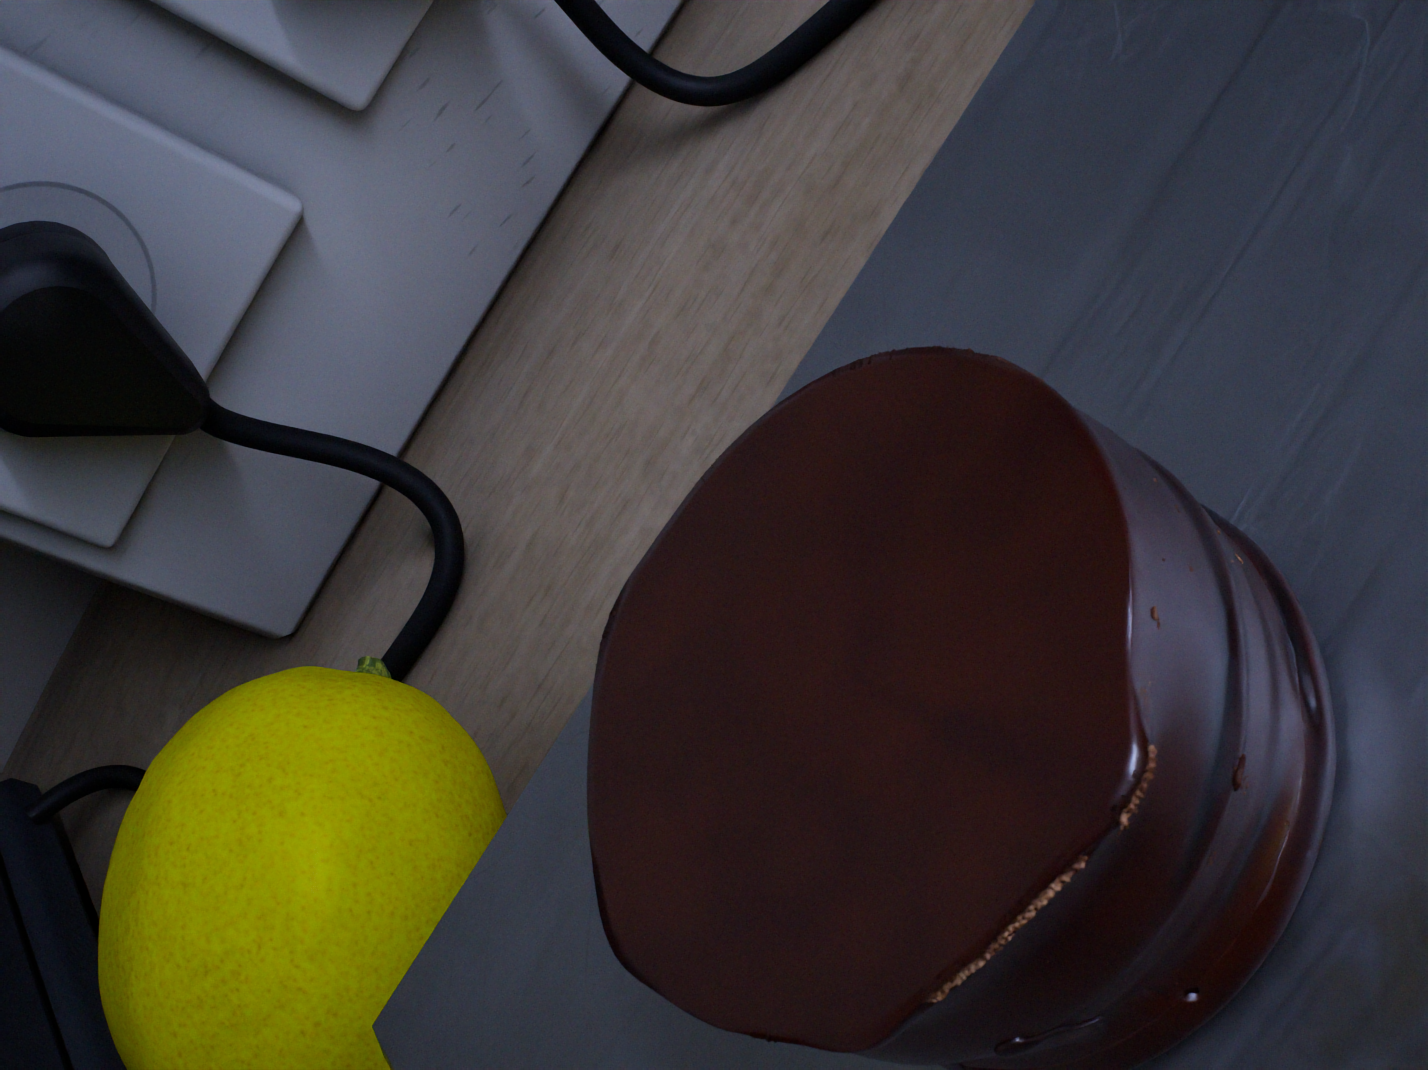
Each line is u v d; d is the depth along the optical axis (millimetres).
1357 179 174
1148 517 140
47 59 314
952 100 313
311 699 294
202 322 347
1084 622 135
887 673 148
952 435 154
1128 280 191
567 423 361
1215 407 178
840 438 164
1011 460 148
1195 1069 155
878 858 141
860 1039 135
